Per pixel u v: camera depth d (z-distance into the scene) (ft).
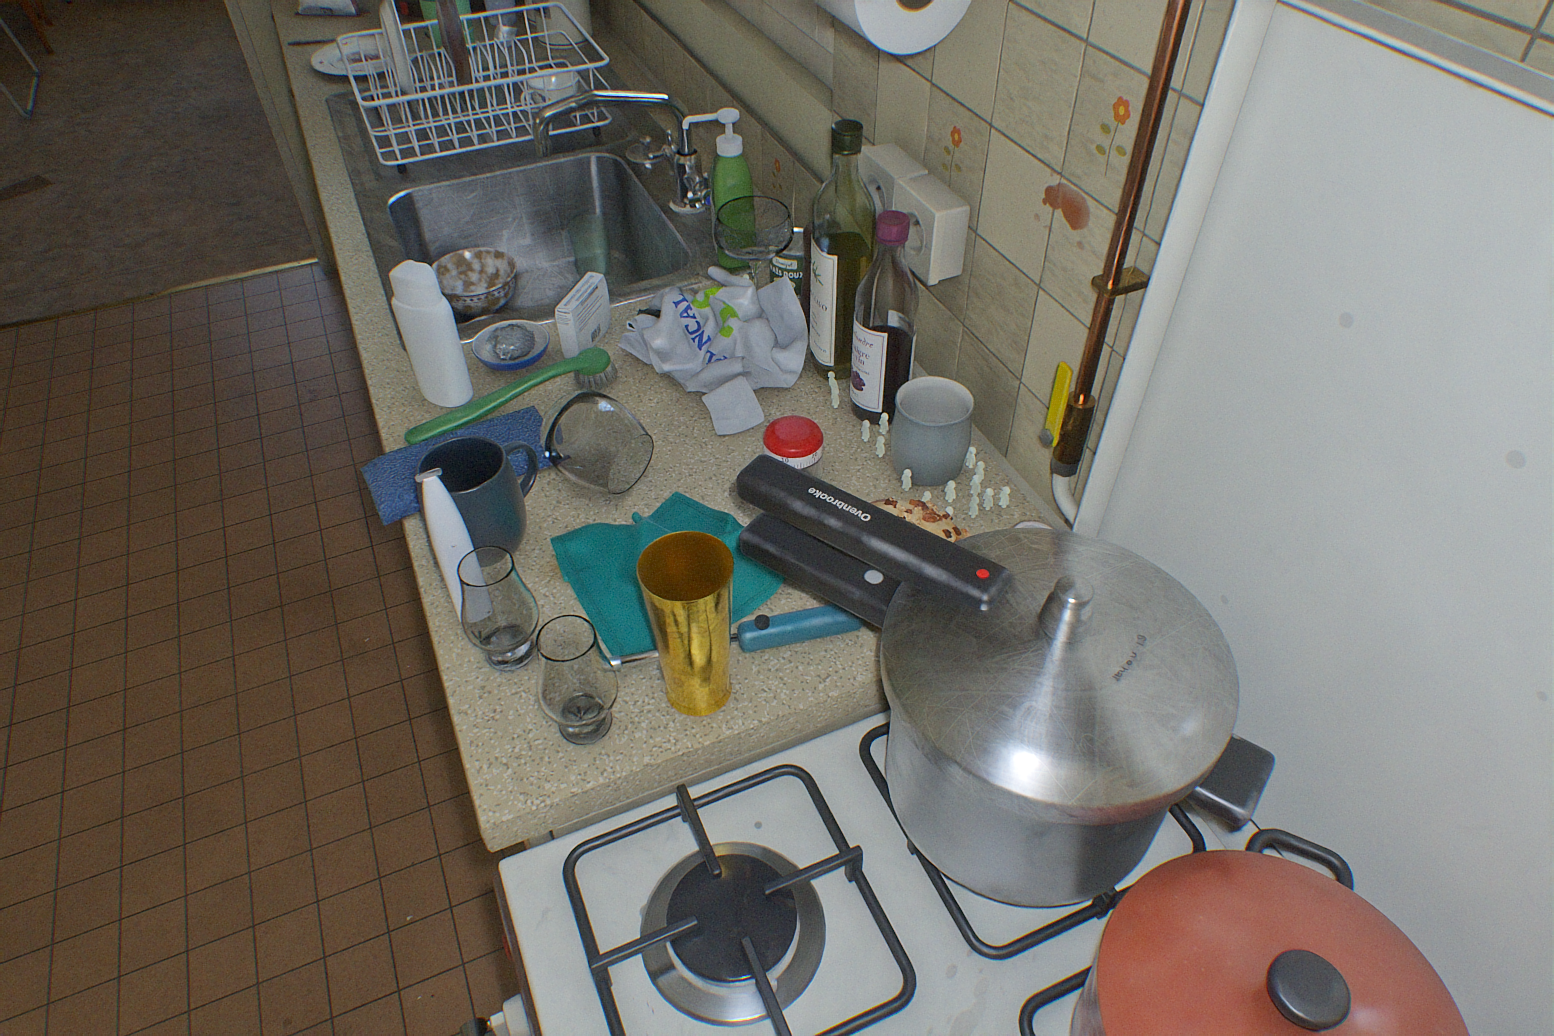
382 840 5.781
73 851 5.762
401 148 5.457
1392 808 2.126
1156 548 2.607
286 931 5.416
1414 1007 1.878
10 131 12.662
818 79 4.349
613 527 3.247
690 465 3.582
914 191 3.339
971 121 3.141
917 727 2.151
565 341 3.979
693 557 2.682
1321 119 1.854
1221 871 2.087
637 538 3.190
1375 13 1.685
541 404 3.842
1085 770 2.023
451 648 3.018
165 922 5.461
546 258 5.573
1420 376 1.809
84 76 13.894
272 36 8.642
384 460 3.570
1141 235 2.599
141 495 7.870
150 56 14.381
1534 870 1.861
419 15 6.766
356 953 5.327
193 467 8.094
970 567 2.307
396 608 7.012
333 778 6.071
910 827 2.512
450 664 2.976
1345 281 1.897
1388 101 1.729
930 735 2.130
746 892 2.524
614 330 4.184
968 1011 2.398
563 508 3.437
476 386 3.928
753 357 3.889
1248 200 2.052
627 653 2.988
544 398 3.868
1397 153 1.739
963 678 2.160
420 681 6.568
